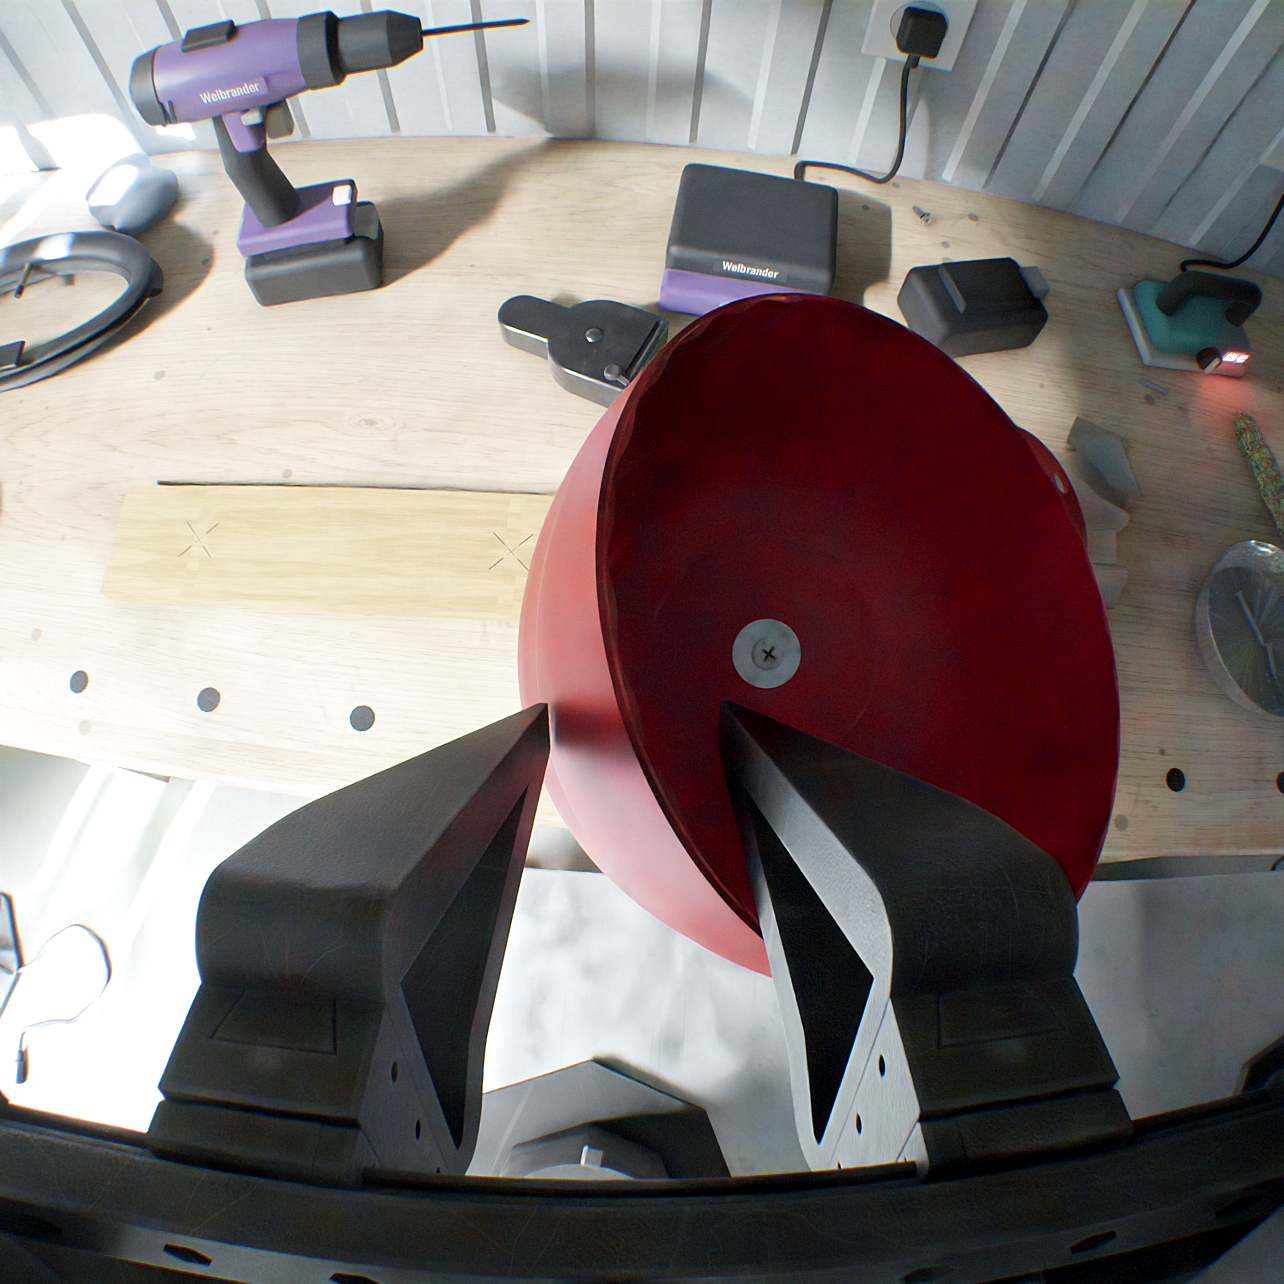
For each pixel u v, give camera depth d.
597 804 0.137
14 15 0.530
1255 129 0.576
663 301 0.643
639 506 0.224
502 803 0.112
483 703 0.550
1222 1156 0.052
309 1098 0.059
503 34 0.611
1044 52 0.558
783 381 0.201
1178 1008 0.527
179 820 1.366
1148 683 0.574
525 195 0.696
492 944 0.108
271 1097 0.058
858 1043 0.077
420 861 0.078
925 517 0.230
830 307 0.173
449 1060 0.095
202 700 0.540
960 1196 0.053
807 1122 0.096
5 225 0.688
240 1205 0.051
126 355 0.631
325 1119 0.058
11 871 1.308
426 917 0.080
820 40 0.594
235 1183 0.052
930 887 0.072
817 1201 0.054
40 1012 1.230
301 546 0.560
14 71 0.584
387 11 0.436
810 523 0.236
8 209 0.696
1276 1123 0.054
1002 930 0.069
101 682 0.540
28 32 0.551
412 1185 0.057
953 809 0.088
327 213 0.581
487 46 0.624
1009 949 0.069
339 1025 0.066
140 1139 0.057
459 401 0.622
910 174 0.732
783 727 0.125
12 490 0.587
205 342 0.636
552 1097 0.493
